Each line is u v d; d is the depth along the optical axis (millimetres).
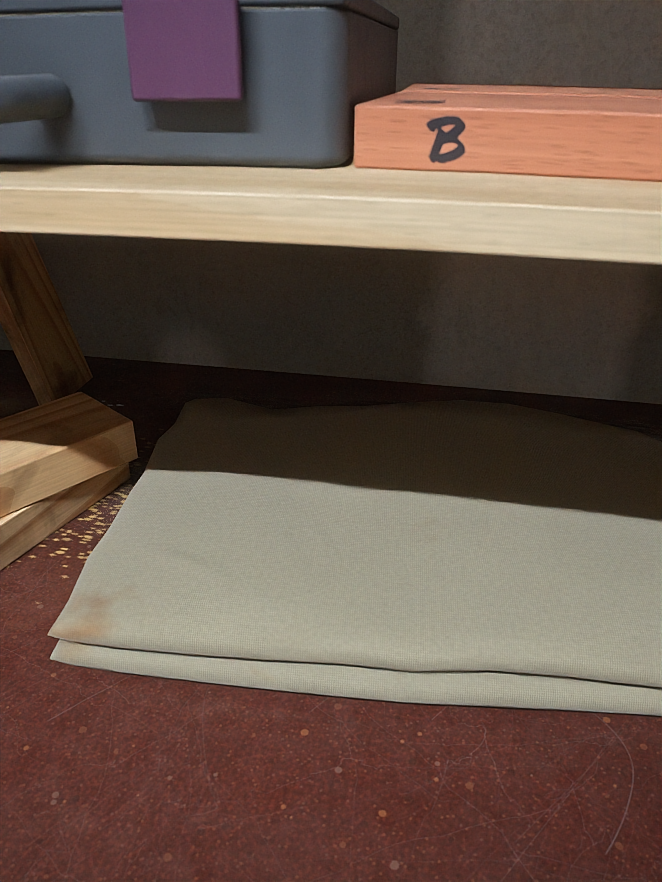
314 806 372
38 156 321
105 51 293
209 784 383
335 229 253
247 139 301
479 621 420
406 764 394
